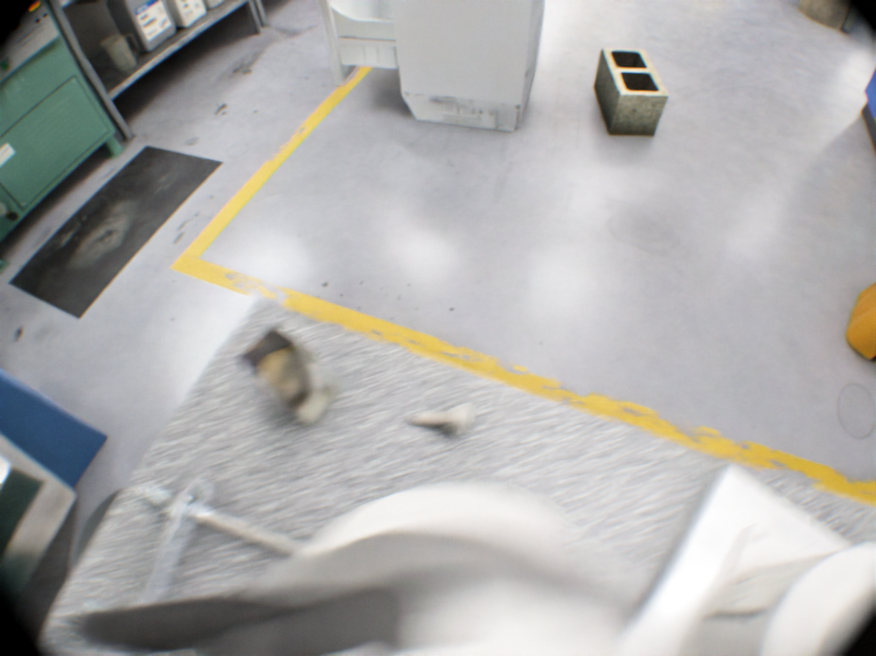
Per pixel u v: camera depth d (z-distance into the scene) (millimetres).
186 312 1483
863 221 1603
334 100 2125
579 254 1549
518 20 1533
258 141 1978
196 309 1488
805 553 237
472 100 1858
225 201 1771
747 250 1536
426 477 291
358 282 1521
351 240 1626
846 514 261
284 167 1866
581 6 2635
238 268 1577
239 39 2579
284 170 1856
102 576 260
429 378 329
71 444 1129
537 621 51
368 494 287
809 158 1809
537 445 300
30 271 1624
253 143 1972
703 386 1270
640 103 1761
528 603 54
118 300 1525
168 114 2162
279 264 1578
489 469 293
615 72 1823
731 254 1528
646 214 1641
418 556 63
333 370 336
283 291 1513
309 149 1924
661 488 281
